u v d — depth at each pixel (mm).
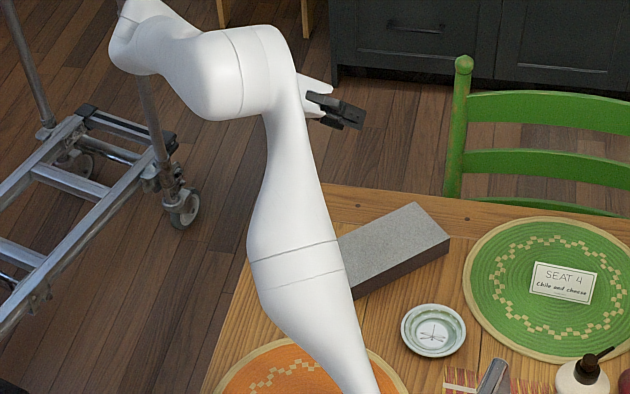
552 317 1343
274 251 856
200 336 2260
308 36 3113
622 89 2693
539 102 1573
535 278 1364
